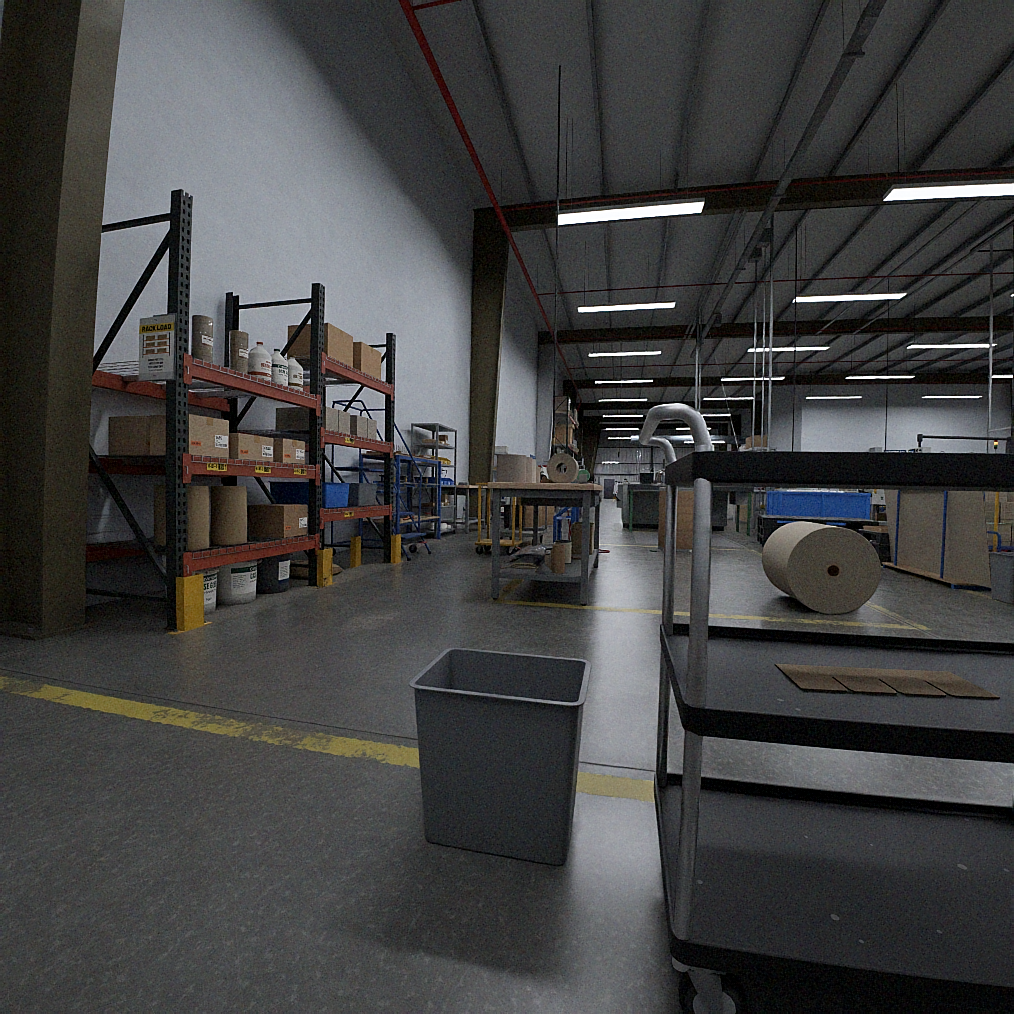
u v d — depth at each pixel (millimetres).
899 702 718
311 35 5026
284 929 851
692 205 7757
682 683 794
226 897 914
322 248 5428
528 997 743
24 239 2506
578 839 1112
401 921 880
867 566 3194
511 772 1030
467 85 7550
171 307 2600
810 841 895
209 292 3938
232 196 4120
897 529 5122
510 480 3514
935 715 672
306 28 4937
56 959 757
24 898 871
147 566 3475
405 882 974
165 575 2695
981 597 3804
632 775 1374
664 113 8039
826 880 799
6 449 2569
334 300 5701
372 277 6550
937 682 786
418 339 8105
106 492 3168
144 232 3348
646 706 1826
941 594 3921
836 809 989
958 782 1315
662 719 1073
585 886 973
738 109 7869
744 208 9602
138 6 3158
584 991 754
